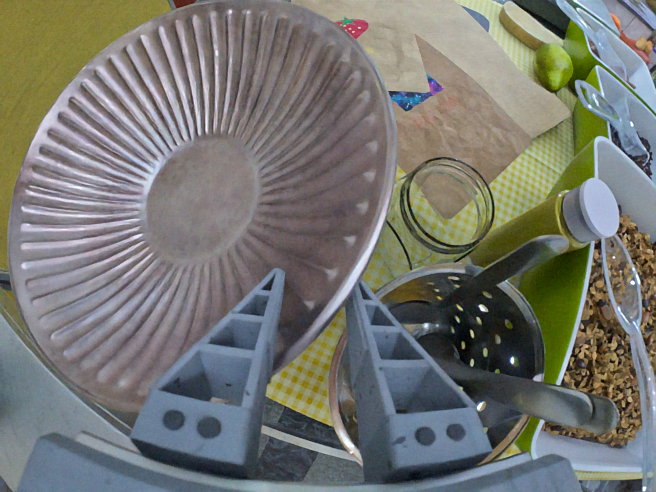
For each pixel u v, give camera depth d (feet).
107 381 0.305
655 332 0.527
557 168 0.917
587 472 0.615
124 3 2.525
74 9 1.864
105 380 0.305
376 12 1.095
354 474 3.153
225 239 0.573
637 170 0.489
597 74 0.704
